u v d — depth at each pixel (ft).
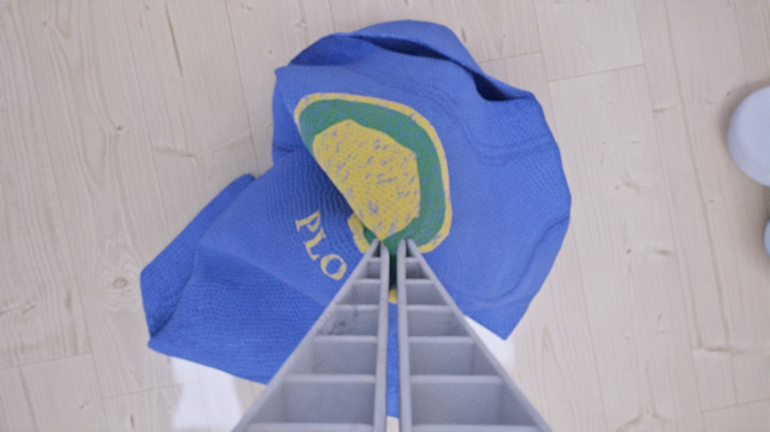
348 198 0.569
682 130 0.916
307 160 0.745
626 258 0.923
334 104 0.658
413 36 0.796
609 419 0.933
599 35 0.907
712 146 0.918
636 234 0.921
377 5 0.899
